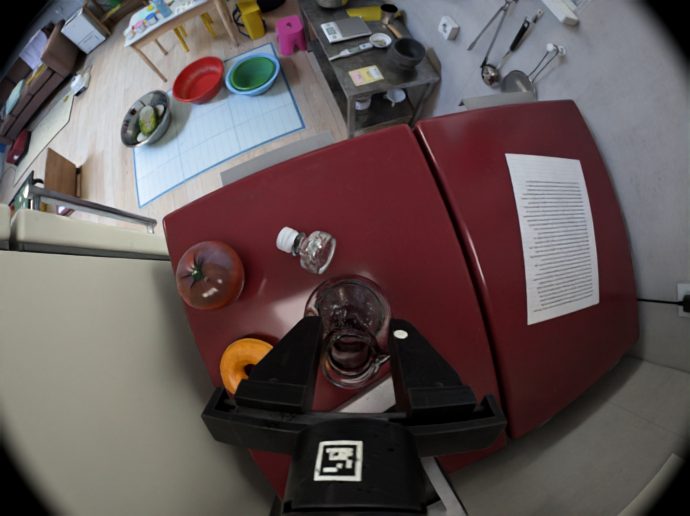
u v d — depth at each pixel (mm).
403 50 889
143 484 189
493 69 603
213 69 1341
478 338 355
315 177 364
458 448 100
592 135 409
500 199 364
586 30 266
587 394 424
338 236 360
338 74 912
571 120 375
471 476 396
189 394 385
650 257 337
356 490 60
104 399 209
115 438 194
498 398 352
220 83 1324
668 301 282
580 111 411
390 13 843
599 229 364
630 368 385
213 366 350
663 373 281
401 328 171
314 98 1381
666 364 288
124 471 176
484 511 292
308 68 1392
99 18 1241
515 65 534
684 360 232
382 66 916
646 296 361
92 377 205
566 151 371
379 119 1273
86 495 106
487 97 395
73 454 124
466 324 356
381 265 359
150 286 394
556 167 367
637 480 144
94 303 253
